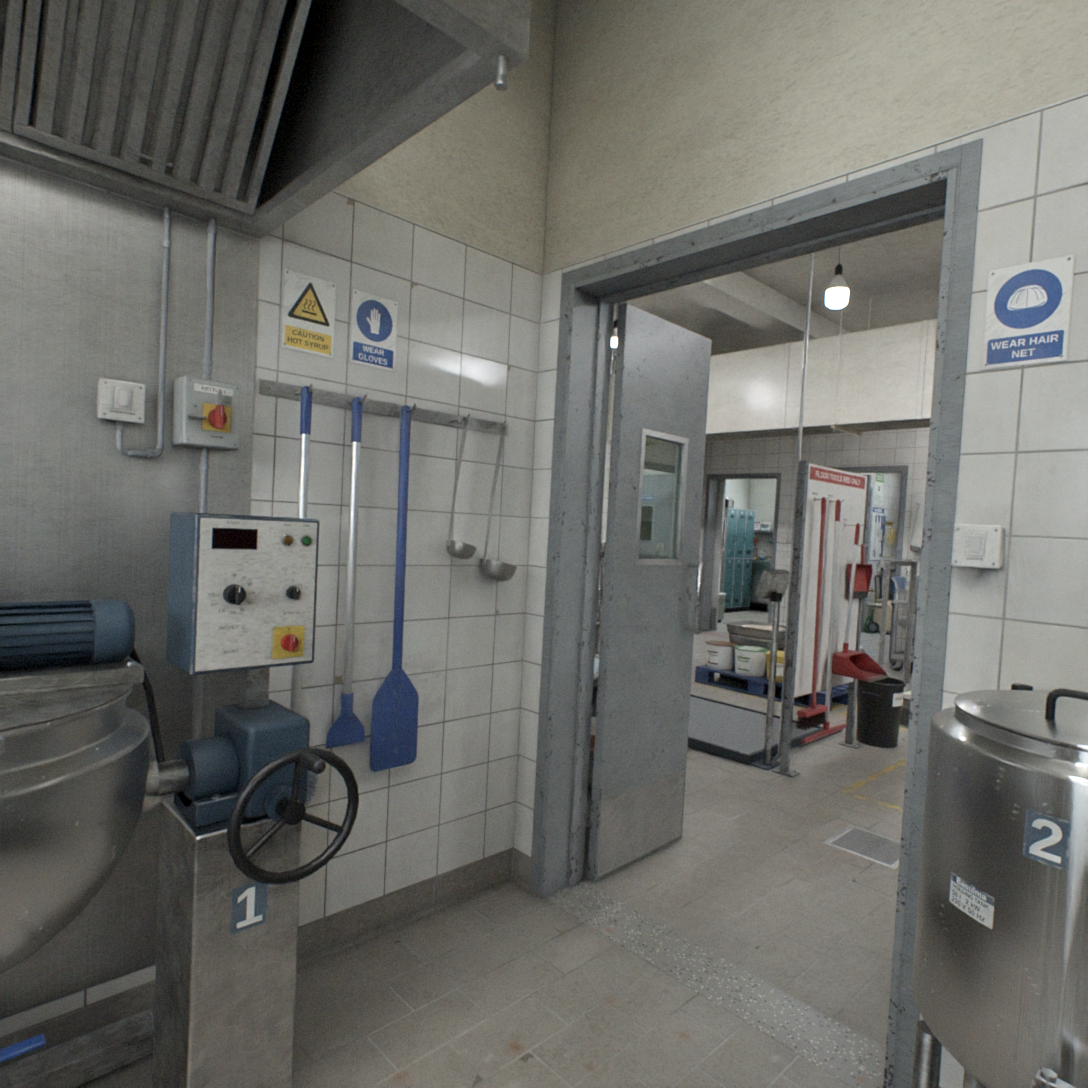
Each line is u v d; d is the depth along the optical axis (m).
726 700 5.566
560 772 2.483
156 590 1.698
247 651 1.346
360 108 1.431
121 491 1.634
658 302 6.922
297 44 1.530
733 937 2.278
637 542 2.628
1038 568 1.420
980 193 1.504
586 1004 1.918
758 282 6.211
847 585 4.328
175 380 1.684
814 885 2.647
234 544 1.315
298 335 1.901
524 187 2.427
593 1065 1.701
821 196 1.756
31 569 1.524
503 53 1.053
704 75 2.022
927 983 1.094
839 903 2.525
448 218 2.219
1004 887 0.961
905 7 1.624
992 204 1.488
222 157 1.618
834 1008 1.955
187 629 1.294
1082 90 1.380
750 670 5.853
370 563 2.099
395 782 2.208
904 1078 1.588
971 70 1.523
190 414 1.644
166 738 1.734
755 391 6.772
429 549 2.243
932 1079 1.082
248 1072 1.339
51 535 1.545
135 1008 1.725
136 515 1.658
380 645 2.140
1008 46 1.473
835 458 8.225
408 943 2.152
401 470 2.084
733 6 1.955
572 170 2.407
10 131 1.399
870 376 5.983
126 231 1.609
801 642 3.947
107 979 1.676
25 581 1.518
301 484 1.851
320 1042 1.729
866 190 1.676
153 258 1.650
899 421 5.888
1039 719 1.006
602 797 2.574
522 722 2.552
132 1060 1.572
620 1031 1.821
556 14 2.475
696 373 2.846
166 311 1.650
